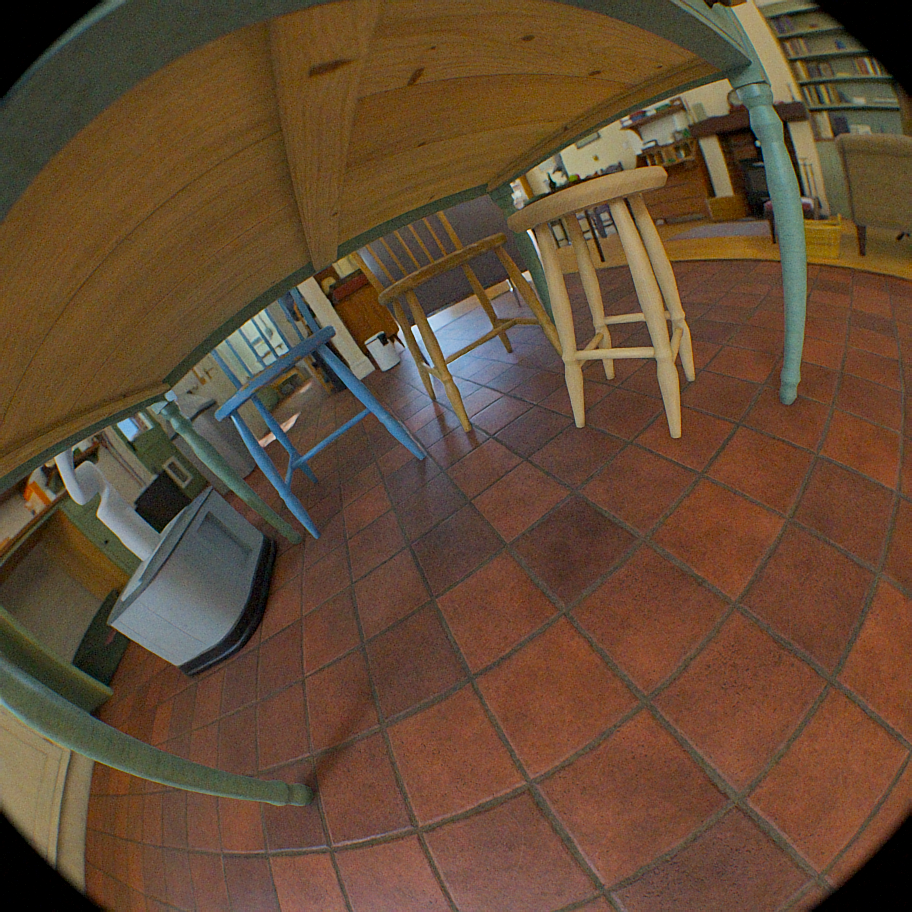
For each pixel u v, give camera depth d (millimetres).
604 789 171
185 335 420
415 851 164
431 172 410
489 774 231
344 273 6224
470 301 3271
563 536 456
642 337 815
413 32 81
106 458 1742
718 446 413
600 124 327
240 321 575
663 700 216
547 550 451
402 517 698
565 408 725
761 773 95
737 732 144
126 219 102
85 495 420
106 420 342
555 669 306
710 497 362
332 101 115
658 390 600
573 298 1492
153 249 161
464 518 599
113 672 726
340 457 1222
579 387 575
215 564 588
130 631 424
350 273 6279
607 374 720
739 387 470
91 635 852
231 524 735
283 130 129
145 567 491
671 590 305
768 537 268
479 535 545
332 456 1285
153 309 252
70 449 365
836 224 476
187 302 317
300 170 188
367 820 208
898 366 203
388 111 181
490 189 647
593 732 227
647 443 508
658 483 434
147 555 551
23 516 705
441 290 1205
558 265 443
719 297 779
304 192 233
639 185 262
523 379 964
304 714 375
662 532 371
